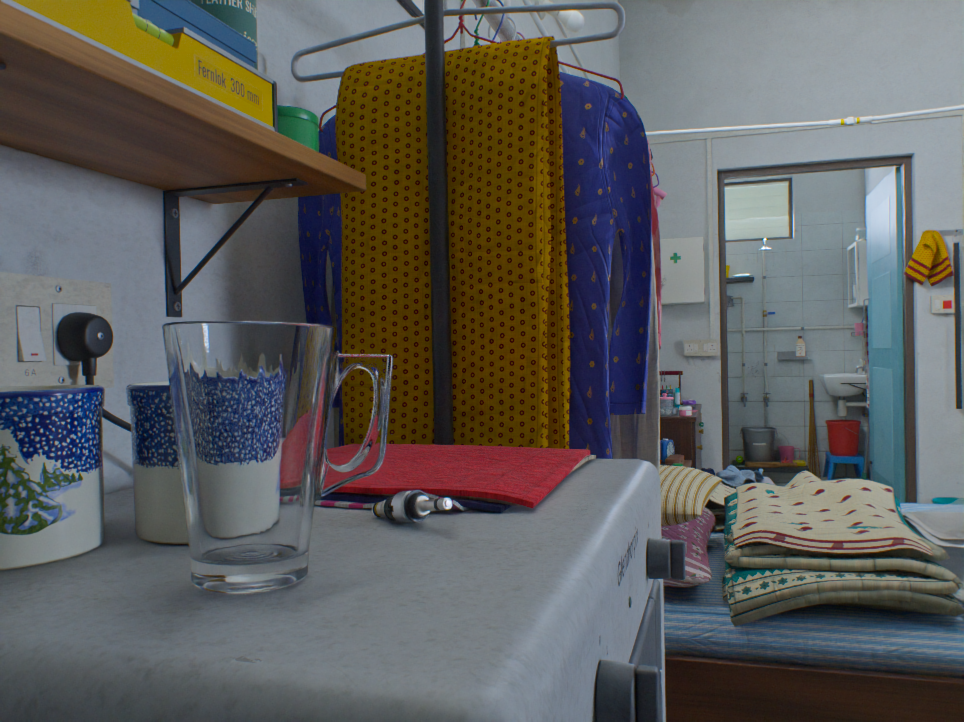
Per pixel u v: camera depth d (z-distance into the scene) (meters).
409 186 0.920
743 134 4.408
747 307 6.467
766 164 4.388
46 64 0.464
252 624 0.323
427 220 0.920
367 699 0.258
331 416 1.164
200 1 0.802
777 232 6.490
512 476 0.603
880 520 1.867
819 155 4.310
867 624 1.665
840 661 1.659
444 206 0.892
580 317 0.948
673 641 1.752
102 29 0.493
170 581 0.388
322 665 0.279
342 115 0.946
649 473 0.726
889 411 4.610
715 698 1.697
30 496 0.417
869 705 1.611
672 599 1.877
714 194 4.470
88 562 0.428
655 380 0.993
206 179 0.773
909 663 1.619
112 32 0.501
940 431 4.172
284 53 1.054
